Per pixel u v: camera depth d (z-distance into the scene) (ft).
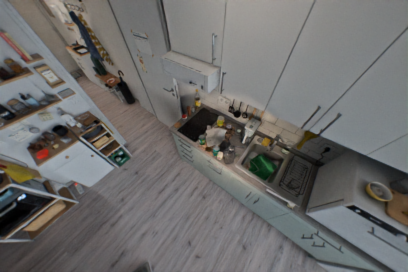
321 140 3.833
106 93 11.790
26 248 5.566
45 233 5.859
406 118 1.848
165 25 4.173
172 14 2.994
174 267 5.154
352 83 1.950
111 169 7.263
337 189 2.868
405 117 1.847
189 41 3.175
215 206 6.374
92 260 5.312
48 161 4.851
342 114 2.264
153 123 9.591
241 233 5.744
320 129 2.637
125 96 10.276
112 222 6.060
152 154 8.097
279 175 4.115
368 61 1.730
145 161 7.830
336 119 2.243
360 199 2.361
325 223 3.192
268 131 4.788
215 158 4.502
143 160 7.870
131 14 4.599
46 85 4.738
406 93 1.709
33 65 4.307
